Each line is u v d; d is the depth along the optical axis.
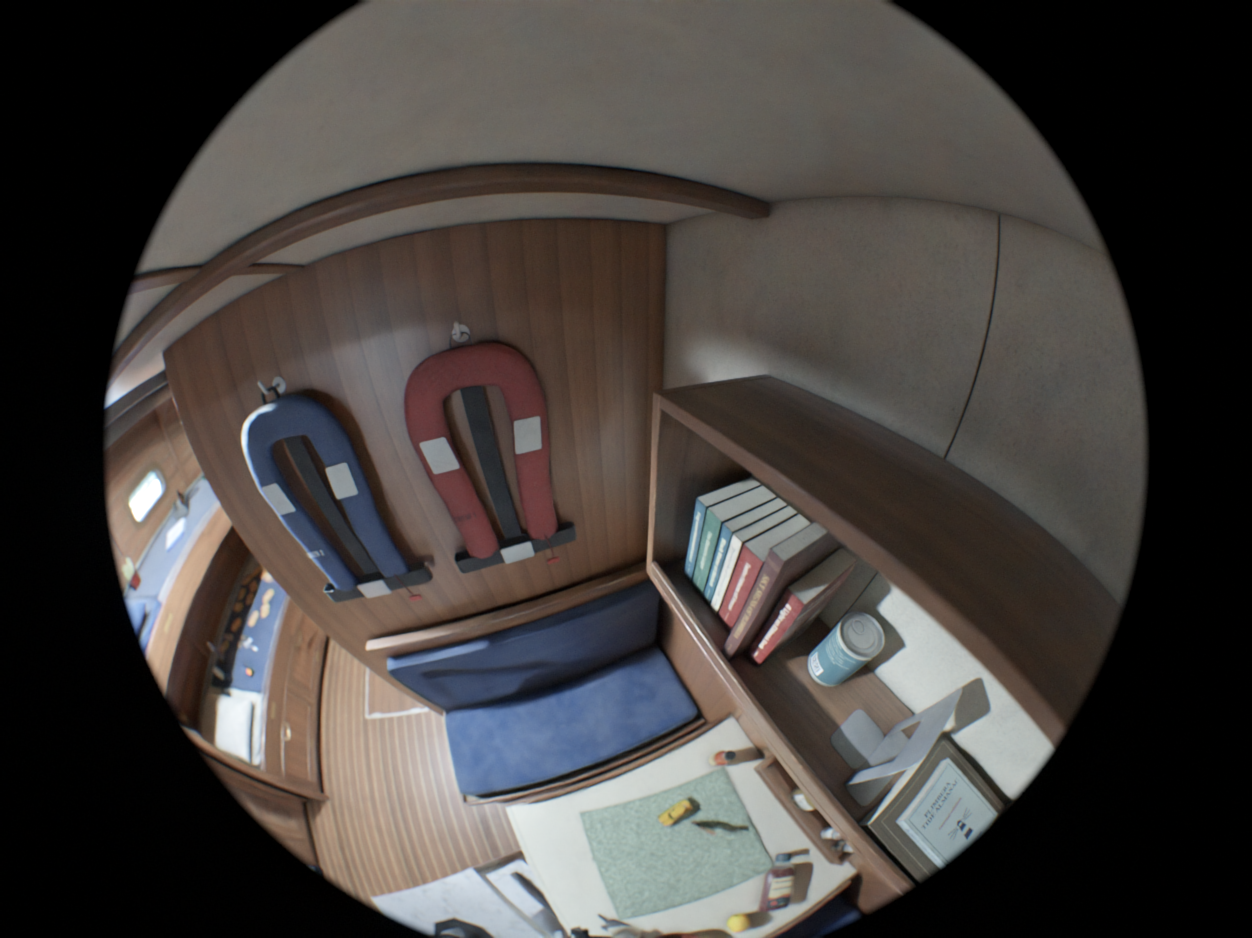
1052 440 0.102
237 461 0.331
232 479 0.332
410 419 0.456
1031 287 0.090
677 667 1.082
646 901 0.228
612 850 0.381
